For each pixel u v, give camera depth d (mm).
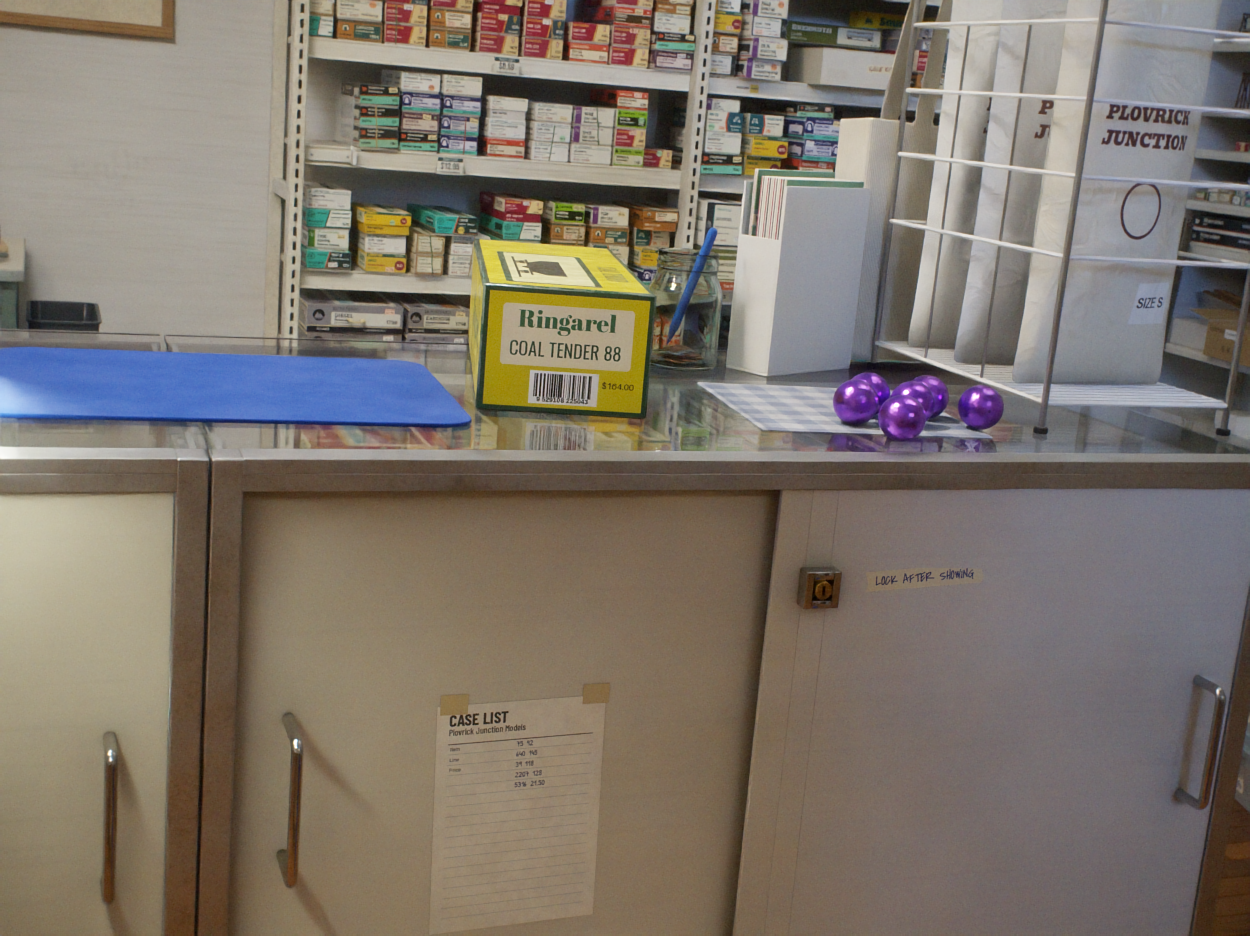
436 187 3424
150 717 1251
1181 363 4186
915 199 1855
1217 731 1570
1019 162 1676
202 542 1229
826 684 1455
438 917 1398
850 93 3396
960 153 1764
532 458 1307
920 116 1832
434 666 1341
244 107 3255
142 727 1251
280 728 1308
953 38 1754
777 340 1748
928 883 1547
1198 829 1647
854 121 1846
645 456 1350
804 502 1402
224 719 1268
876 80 3328
